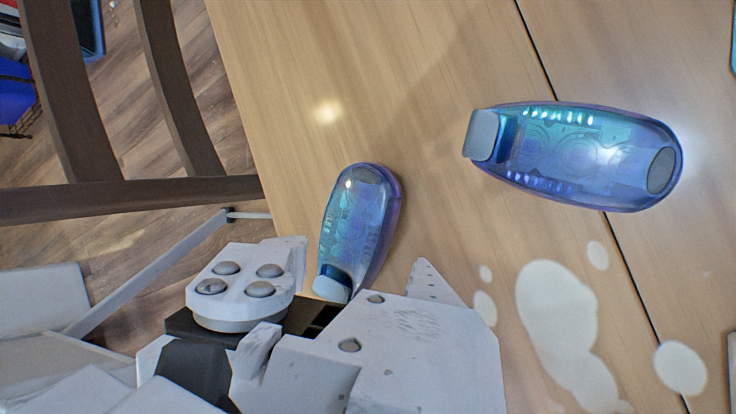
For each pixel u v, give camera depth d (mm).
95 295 1828
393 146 204
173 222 1510
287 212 242
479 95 181
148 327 1634
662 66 147
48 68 411
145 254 1613
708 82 141
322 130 225
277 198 245
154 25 520
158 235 1562
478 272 186
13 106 1798
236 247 107
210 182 478
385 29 202
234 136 1321
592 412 166
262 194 543
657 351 153
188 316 85
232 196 501
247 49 250
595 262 162
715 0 139
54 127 394
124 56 1602
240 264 96
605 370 162
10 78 1593
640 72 151
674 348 150
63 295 1781
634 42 151
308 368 68
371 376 65
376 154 209
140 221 1617
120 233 1694
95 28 1687
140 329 1664
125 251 1684
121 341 1742
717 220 142
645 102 151
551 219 169
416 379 65
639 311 156
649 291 154
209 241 1415
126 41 1589
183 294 1507
